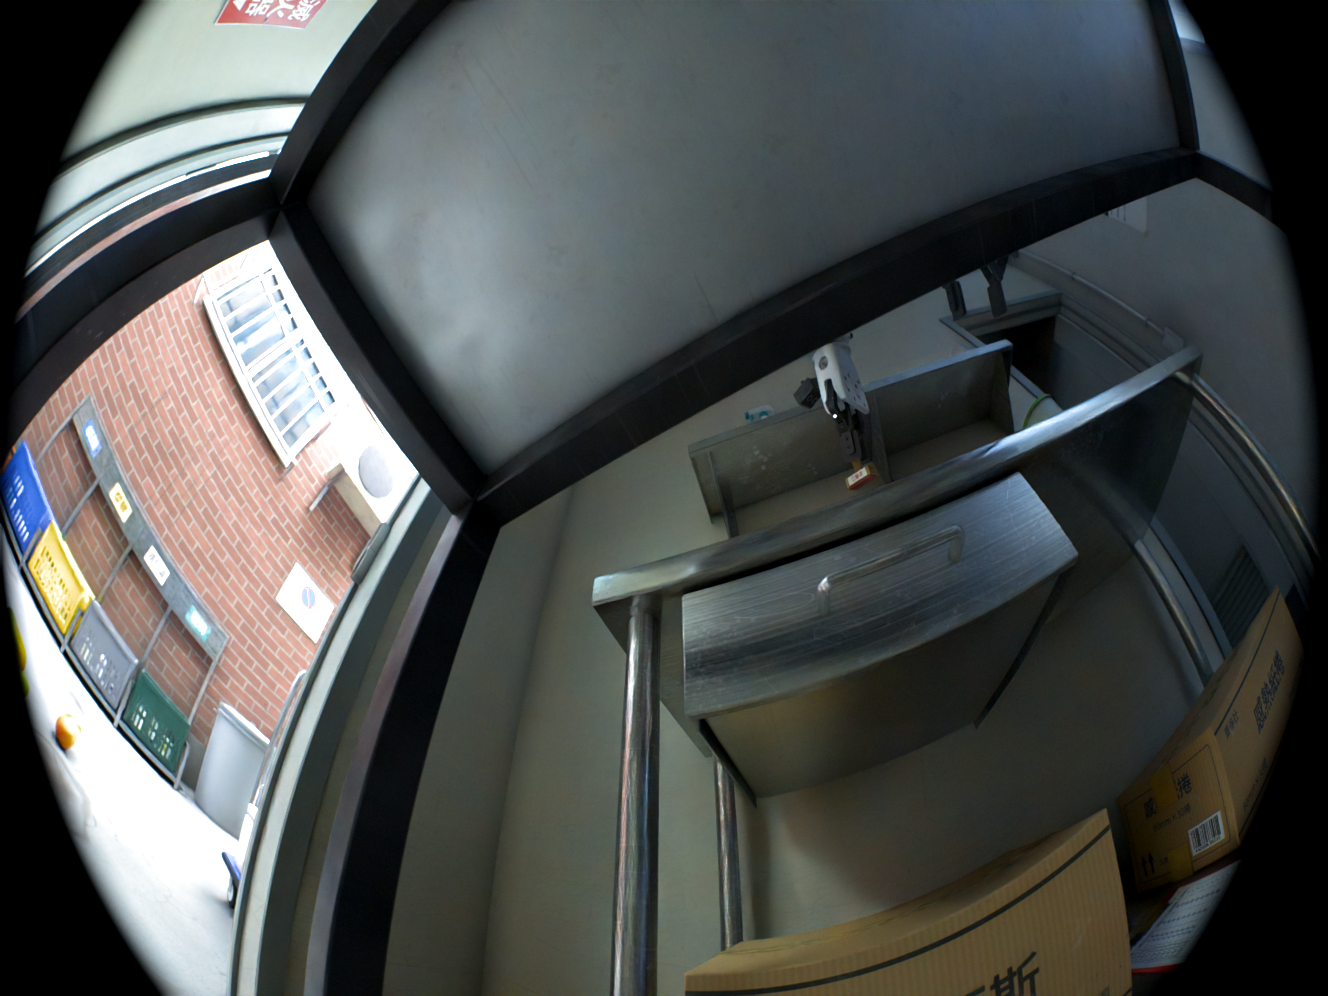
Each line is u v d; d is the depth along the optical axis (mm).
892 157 205
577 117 204
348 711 458
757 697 291
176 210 70
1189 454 484
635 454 1617
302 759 342
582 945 471
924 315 1551
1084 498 337
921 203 221
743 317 272
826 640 300
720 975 189
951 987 100
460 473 330
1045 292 1276
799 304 241
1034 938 83
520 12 154
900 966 139
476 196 229
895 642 269
